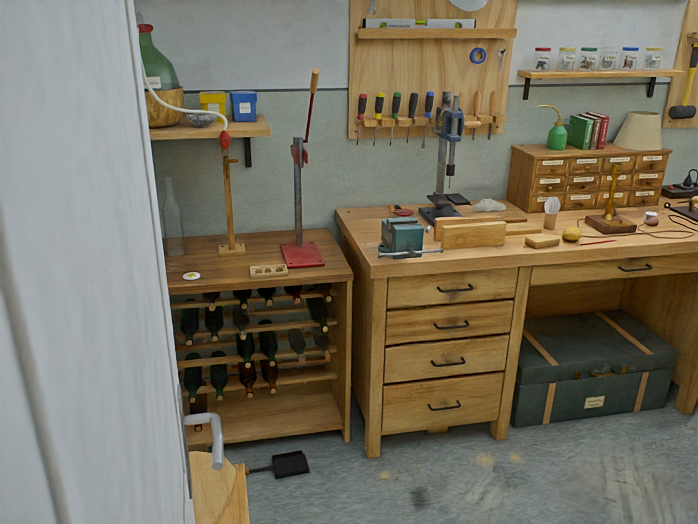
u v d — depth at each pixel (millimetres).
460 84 2494
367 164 2565
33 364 192
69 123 302
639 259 2325
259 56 2308
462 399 2418
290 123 2430
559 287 2980
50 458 206
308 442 2526
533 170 2503
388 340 2233
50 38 276
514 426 2618
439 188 2499
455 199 2419
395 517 2165
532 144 2673
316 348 2550
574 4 2480
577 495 2270
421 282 2164
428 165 2624
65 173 282
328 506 2209
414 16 2349
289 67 2346
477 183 2707
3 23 205
